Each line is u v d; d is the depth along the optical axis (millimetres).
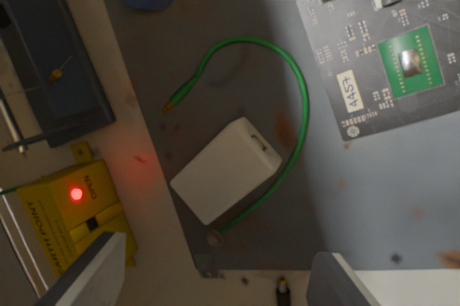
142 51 225
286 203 218
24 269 402
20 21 204
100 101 247
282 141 205
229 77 205
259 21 187
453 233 180
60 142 280
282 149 206
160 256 288
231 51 199
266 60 192
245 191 202
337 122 186
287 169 205
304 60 184
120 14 223
